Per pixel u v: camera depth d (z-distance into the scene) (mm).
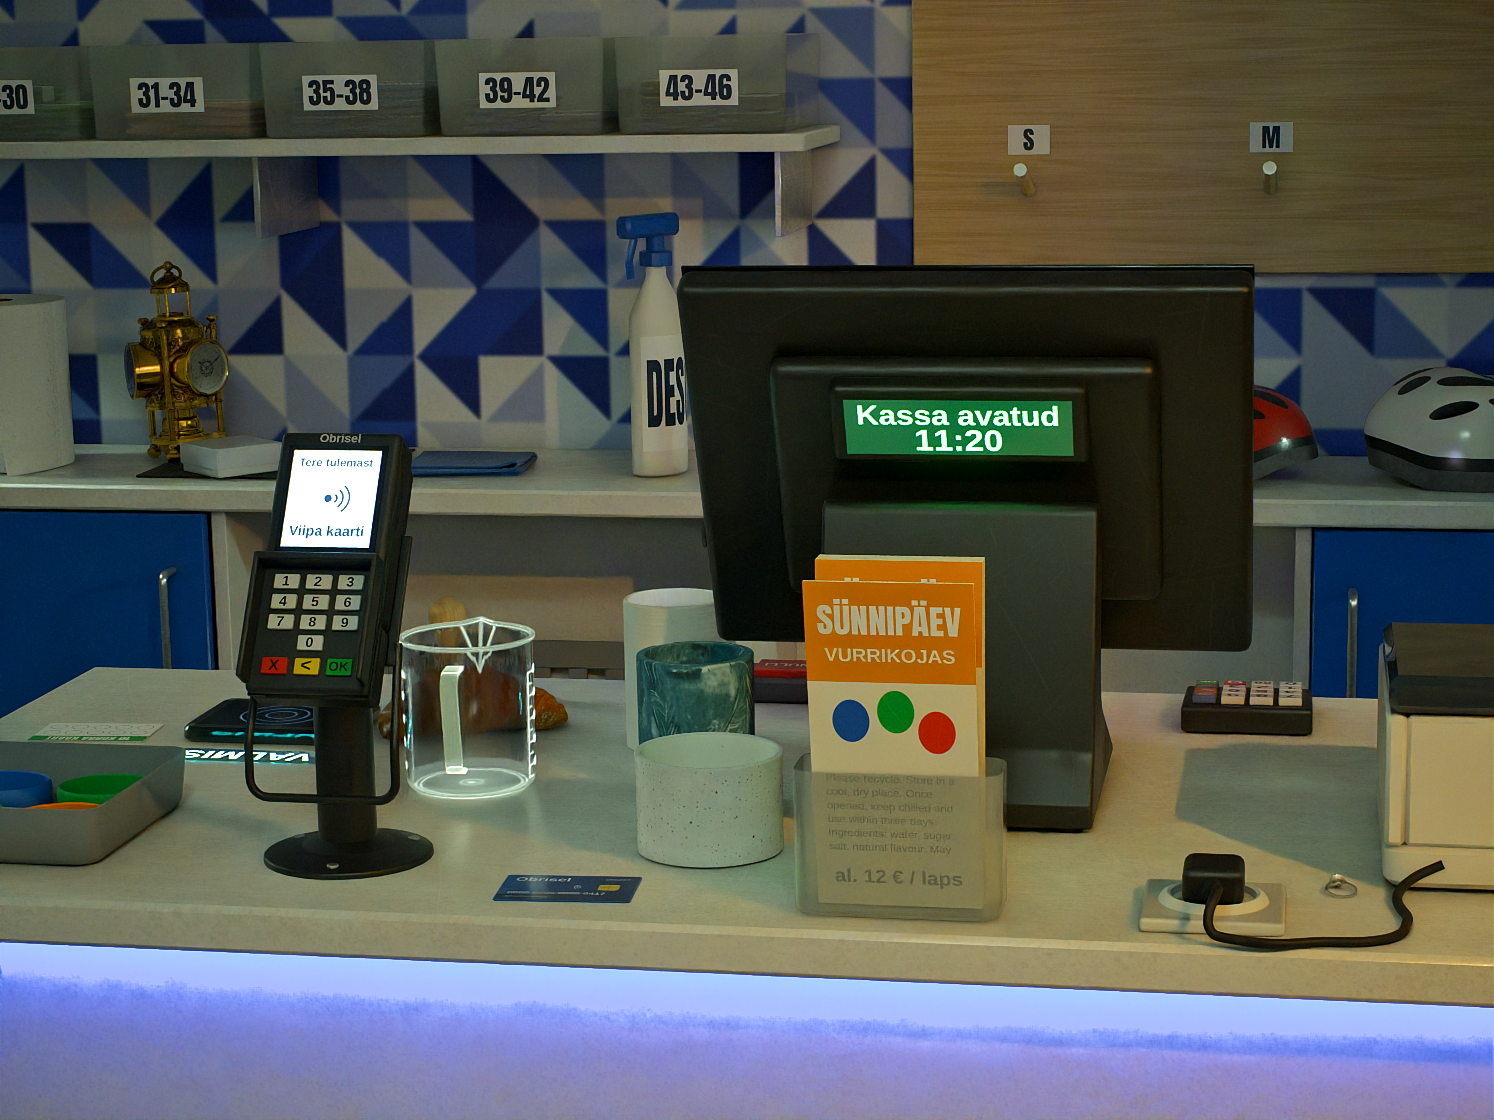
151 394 3641
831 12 3572
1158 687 3634
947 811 1746
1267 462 3322
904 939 1733
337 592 1848
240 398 3805
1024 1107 1790
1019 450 1947
